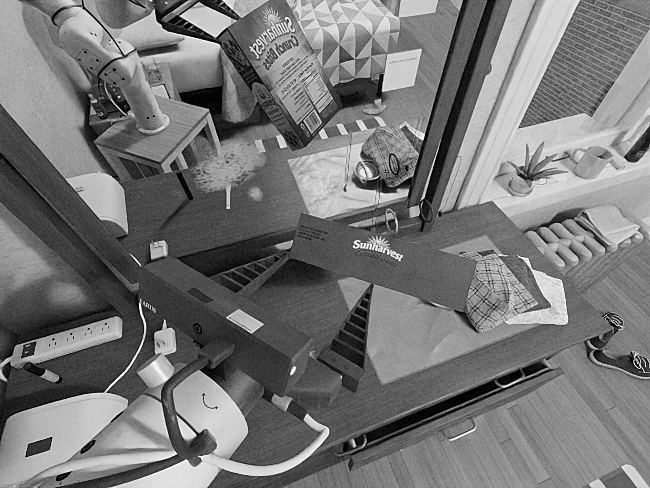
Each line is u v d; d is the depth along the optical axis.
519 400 1.485
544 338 0.797
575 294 0.871
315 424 0.244
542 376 0.945
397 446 0.881
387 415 0.696
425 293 0.352
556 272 0.914
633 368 1.513
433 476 1.314
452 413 0.889
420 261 0.354
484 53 0.613
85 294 0.861
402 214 1.071
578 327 0.813
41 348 0.765
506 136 0.937
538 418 1.439
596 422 1.426
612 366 1.550
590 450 1.363
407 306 0.854
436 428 0.875
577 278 1.445
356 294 0.877
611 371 1.559
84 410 0.627
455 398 1.105
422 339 0.798
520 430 1.411
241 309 0.207
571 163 1.311
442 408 1.087
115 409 0.669
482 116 0.867
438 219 1.043
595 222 1.304
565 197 1.332
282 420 0.693
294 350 0.187
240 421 0.226
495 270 0.837
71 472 0.177
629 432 1.402
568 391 1.506
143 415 0.202
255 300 0.871
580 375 1.549
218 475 0.635
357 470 1.330
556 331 0.808
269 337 0.191
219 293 0.215
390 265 0.361
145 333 0.809
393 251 0.362
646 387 1.513
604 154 1.221
